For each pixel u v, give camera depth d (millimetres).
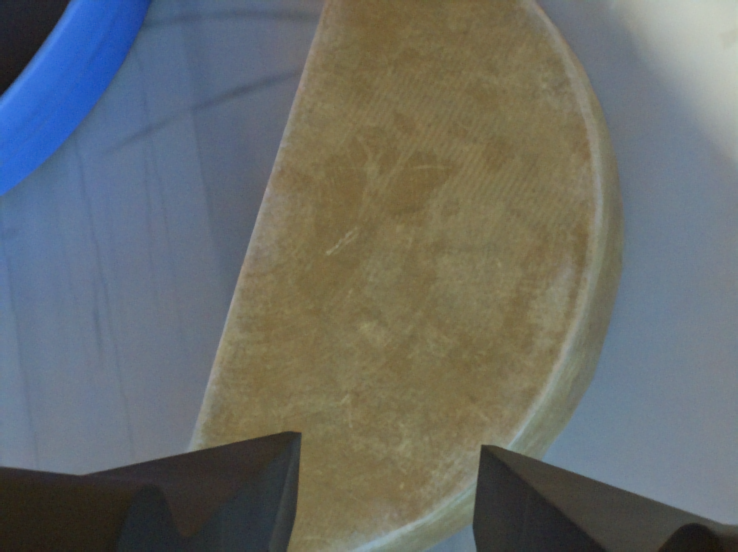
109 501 77
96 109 318
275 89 302
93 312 305
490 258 244
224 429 255
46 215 316
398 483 242
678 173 265
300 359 252
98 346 302
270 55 305
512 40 253
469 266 245
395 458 243
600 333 248
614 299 253
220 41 310
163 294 299
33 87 287
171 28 316
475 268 245
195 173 304
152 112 312
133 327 300
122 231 307
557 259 241
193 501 106
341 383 249
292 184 260
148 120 312
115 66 312
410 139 254
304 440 249
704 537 80
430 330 245
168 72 313
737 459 248
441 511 240
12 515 76
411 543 246
